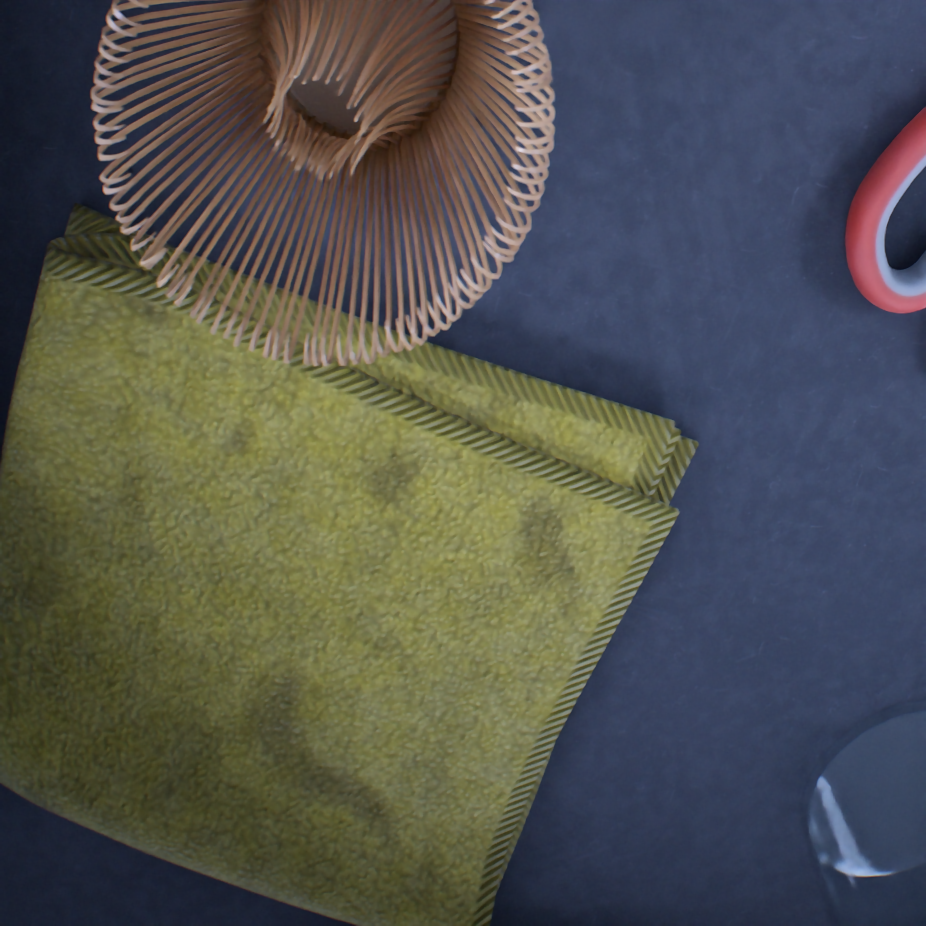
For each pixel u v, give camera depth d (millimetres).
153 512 235
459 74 187
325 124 198
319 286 242
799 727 304
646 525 263
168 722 247
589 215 252
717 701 295
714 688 294
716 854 311
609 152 249
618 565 264
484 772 272
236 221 234
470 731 268
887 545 293
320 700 256
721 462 276
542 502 256
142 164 226
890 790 319
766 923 324
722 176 257
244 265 155
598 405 256
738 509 280
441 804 271
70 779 238
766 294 267
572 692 271
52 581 230
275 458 238
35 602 231
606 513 260
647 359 264
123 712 242
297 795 258
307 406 237
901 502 291
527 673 267
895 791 319
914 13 257
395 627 256
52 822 261
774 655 295
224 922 281
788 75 254
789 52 252
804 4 250
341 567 249
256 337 145
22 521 227
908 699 310
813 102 257
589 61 243
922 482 291
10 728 234
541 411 253
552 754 288
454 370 246
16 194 220
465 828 275
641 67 246
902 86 261
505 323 254
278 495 241
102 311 216
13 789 243
